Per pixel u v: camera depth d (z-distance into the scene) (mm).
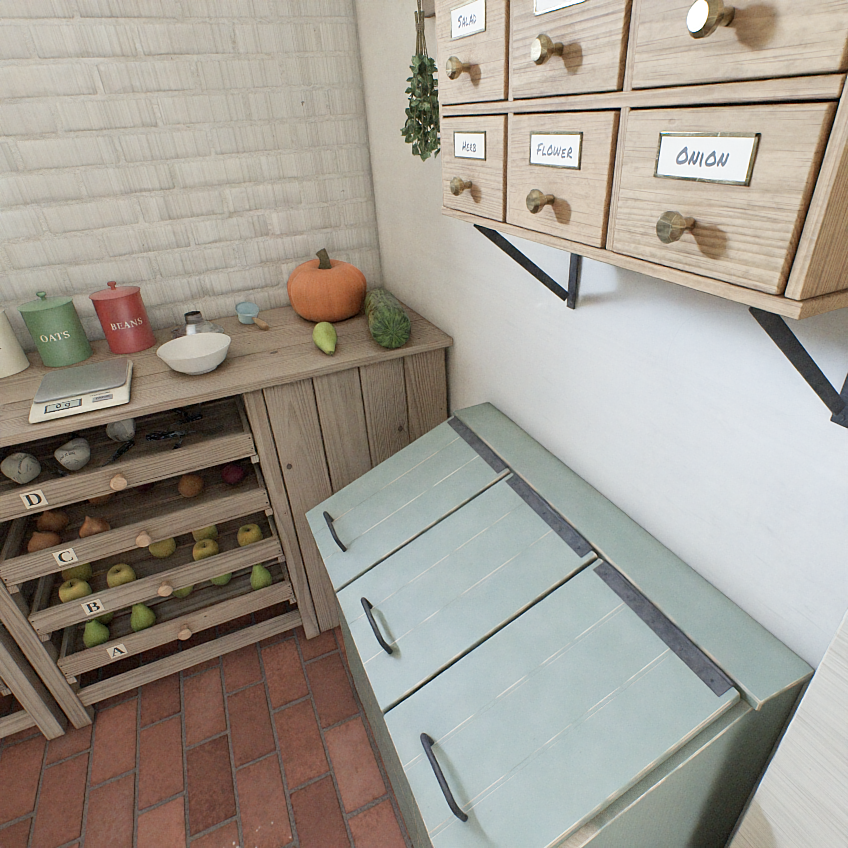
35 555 1225
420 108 1079
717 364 678
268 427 1319
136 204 1442
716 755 659
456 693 768
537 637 781
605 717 671
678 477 790
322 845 1222
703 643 694
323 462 1435
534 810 630
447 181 752
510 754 683
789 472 625
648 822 667
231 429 1438
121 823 1284
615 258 495
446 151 733
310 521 1173
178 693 1571
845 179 319
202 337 1356
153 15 1285
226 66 1386
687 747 632
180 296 1584
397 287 1707
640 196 446
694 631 710
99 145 1352
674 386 753
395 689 809
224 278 1611
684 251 420
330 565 1052
